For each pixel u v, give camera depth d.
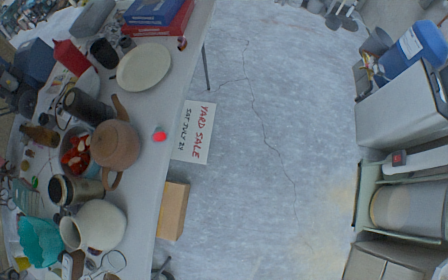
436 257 0.297
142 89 0.487
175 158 1.193
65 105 0.327
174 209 0.938
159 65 0.524
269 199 1.126
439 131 0.582
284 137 1.244
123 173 0.450
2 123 1.058
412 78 0.645
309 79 1.385
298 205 1.111
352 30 1.622
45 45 1.113
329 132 1.258
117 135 0.359
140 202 0.429
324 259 0.983
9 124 1.190
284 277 0.958
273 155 1.209
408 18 0.873
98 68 0.551
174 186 0.975
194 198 1.126
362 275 0.703
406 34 0.703
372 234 1.011
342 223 1.060
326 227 1.058
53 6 1.843
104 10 0.594
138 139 0.417
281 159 1.201
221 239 1.050
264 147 1.224
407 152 1.018
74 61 0.412
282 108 1.306
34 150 0.457
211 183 1.155
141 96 0.515
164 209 0.936
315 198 1.122
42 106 0.485
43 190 0.417
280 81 1.372
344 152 1.213
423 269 0.284
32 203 0.366
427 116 0.536
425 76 0.533
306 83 1.373
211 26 1.539
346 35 1.584
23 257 0.287
